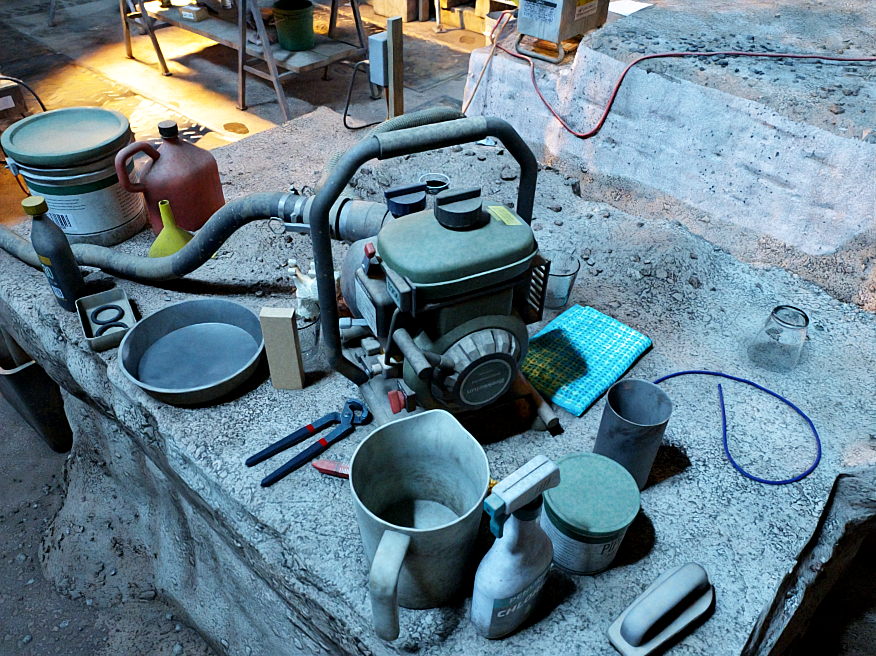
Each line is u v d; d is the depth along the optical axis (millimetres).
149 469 1540
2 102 3063
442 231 840
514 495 639
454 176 1606
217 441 1026
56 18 5619
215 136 3992
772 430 1069
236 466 991
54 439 2134
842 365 1188
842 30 2494
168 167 1473
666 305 1308
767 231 2111
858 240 1932
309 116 2156
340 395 1104
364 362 950
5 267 1503
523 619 807
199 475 1035
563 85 2444
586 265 1401
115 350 1173
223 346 1181
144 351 1163
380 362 947
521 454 1020
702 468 1008
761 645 883
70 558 1799
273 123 4149
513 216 894
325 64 4063
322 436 1038
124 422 1168
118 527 1767
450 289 834
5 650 1711
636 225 1452
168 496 1520
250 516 960
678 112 2195
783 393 1133
